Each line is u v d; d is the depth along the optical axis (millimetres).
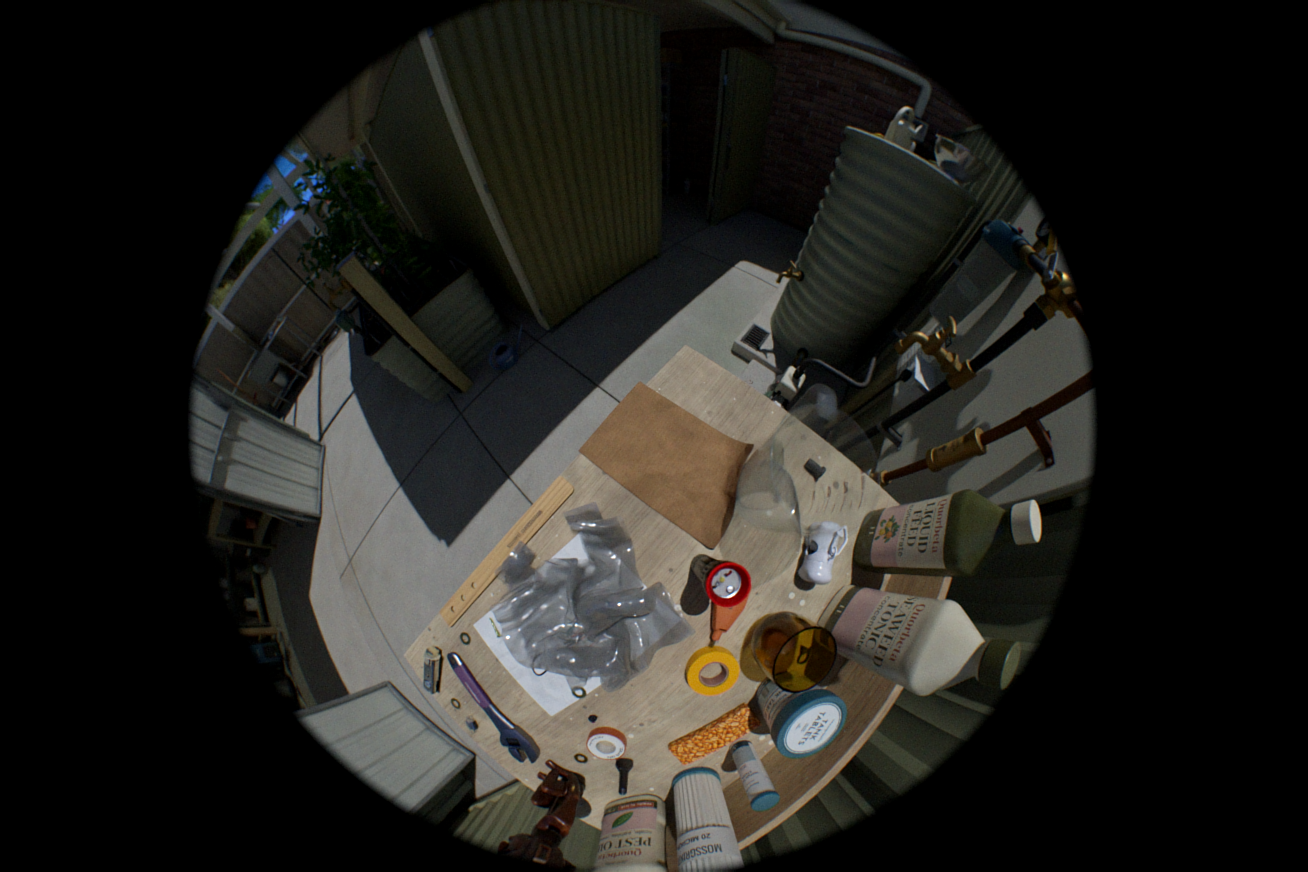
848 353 1124
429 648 212
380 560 993
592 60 423
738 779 134
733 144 1413
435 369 1190
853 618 185
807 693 145
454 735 571
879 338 1111
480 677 213
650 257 1810
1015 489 121
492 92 361
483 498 1164
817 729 114
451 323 1201
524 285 1246
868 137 329
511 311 1724
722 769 148
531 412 1353
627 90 638
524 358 1516
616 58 453
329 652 614
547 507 312
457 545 1062
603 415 1325
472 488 1187
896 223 478
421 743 412
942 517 147
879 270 656
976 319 289
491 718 178
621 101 686
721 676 212
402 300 1128
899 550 186
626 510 312
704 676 220
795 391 939
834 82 645
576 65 420
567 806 88
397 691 624
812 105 972
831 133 1114
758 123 1341
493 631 245
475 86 307
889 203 447
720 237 2066
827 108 915
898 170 334
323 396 1612
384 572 965
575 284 1445
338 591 853
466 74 245
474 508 1143
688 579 274
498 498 1164
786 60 676
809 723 119
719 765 152
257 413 634
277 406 1635
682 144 2127
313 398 1629
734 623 247
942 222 356
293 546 925
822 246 804
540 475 1208
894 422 455
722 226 2180
